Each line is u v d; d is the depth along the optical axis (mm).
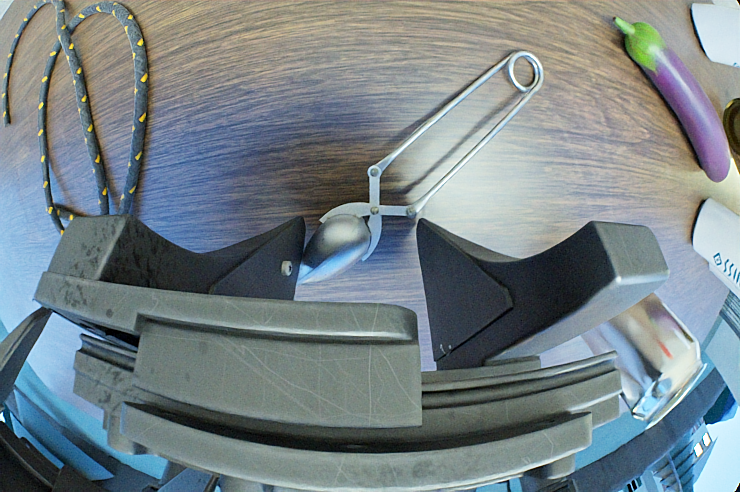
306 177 144
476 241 158
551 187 141
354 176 143
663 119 106
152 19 99
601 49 96
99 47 100
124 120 126
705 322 224
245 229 158
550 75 111
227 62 116
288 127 132
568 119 121
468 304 79
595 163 131
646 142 118
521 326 51
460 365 85
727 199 117
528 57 106
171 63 113
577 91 113
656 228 147
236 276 70
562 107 119
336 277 171
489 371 66
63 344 246
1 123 105
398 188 146
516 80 111
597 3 81
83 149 132
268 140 135
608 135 121
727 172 71
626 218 145
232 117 130
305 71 120
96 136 129
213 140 135
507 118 116
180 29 105
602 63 101
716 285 181
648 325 98
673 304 189
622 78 102
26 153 126
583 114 118
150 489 205
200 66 116
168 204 151
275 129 133
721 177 80
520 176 139
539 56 107
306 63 118
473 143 133
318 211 152
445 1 100
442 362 105
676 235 148
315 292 176
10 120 107
